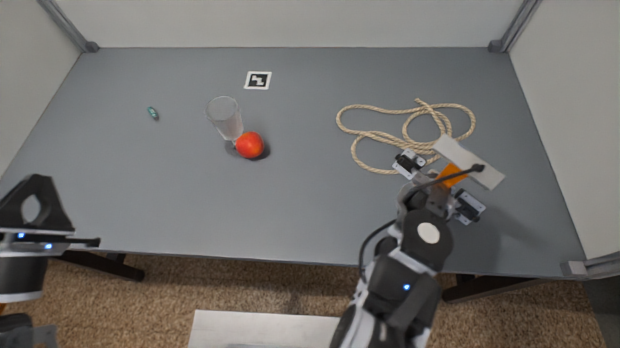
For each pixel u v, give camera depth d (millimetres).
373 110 843
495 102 832
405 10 857
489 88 858
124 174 785
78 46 1018
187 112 879
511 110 815
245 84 922
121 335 1239
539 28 786
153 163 797
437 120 799
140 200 745
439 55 935
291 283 1301
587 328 1157
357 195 718
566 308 1194
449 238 349
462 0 820
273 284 1303
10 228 333
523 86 844
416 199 407
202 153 804
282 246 667
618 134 559
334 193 724
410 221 351
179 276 1343
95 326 1261
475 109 824
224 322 812
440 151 387
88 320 1274
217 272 1342
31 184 365
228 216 710
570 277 603
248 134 742
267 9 883
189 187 755
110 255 1178
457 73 894
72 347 1227
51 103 930
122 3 898
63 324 1272
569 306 1197
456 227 666
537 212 672
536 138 767
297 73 932
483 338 1160
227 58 985
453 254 638
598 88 604
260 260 667
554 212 670
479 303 1221
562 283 1239
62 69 973
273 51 989
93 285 1345
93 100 926
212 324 811
